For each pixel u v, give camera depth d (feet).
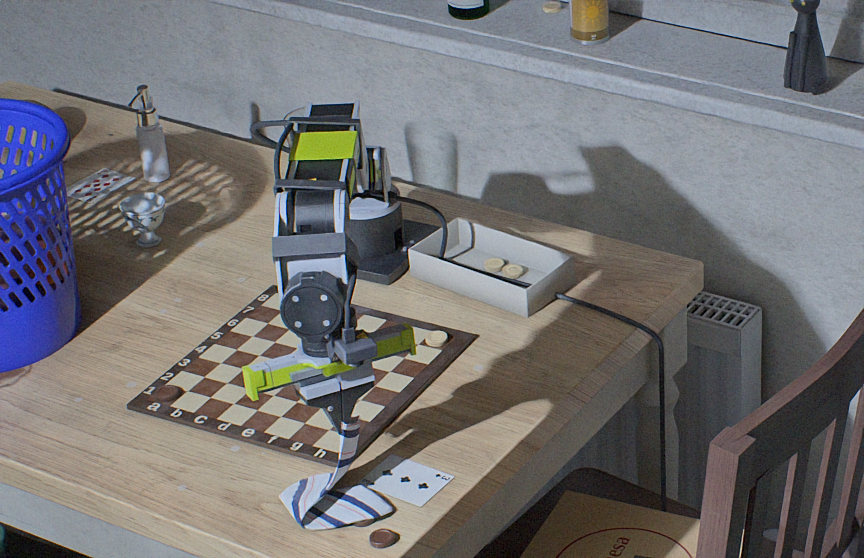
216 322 7.977
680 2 9.006
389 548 6.695
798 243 8.707
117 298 8.148
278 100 9.876
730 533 6.498
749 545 6.717
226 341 7.802
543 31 9.029
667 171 8.876
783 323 8.966
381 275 8.203
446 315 8.010
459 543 7.287
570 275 8.173
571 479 8.682
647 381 8.539
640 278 8.257
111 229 8.662
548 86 8.979
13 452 7.200
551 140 9.124
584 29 8.851
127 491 6.988
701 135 8.686
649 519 8.206
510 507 7.587
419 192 8.942
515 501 7.613
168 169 9.068
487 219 8.715
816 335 8.905
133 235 8.613
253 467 7.108
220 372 7.607
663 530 8.141
